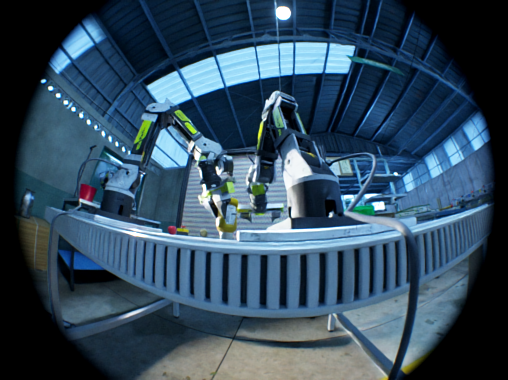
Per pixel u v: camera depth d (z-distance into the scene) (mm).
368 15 1321
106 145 1866
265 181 464
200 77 3044
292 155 258
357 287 69
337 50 2543
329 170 245
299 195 208
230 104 4000
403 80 2453
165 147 3888
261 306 75
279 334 737
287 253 81
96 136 1613
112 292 844
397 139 4795
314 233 122
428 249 61
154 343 456
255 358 490
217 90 3552
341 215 164
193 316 920
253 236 129
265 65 3042
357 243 76
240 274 83
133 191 356
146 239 96
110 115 1818
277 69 3188
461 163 2258
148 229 311
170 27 1612
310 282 74
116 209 266
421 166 4966
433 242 62
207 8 1444
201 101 3771
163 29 1592
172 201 3294
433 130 3195
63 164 1037
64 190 1073
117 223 221
